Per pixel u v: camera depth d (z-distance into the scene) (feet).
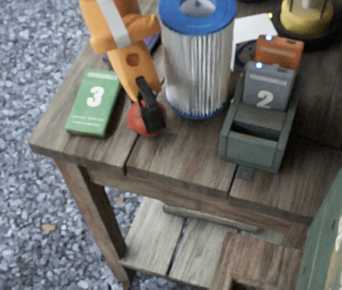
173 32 2.202
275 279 2.244
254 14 3.123
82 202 3.351
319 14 2.853
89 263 5.133
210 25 2.159
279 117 2.417
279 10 2.944
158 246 4.443
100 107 2.699
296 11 2.868
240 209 2.809
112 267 4.659
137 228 4.534
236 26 2.731
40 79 6.465
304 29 2.878
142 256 4.398
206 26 2.156
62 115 2.744
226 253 2.310
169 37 2.237
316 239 1.586
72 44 6.659
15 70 6.454
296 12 2.864
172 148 2.626
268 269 2.268
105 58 2.910
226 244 2.332
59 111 2.758
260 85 2.325
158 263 4.363
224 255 2.305
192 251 4.415
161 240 4.472
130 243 4.461
